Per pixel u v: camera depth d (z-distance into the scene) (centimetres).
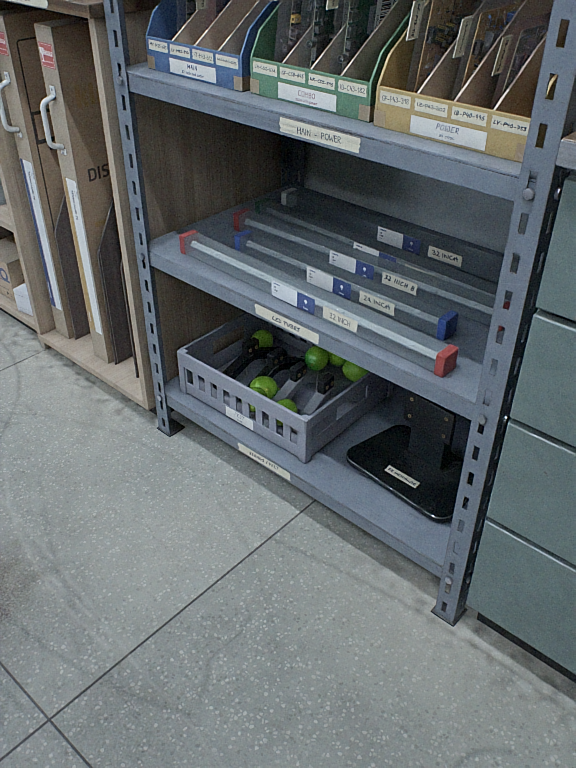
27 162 163.1
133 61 128.2
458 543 126.8
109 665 120.7
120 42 119.4
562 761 108.2
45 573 136.1
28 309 198.2
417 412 136.2
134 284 149.1
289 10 109.8
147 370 162.1
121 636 125.2
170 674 119.4
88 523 146.3
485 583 115.0
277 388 155.0
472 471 107.9
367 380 149.4
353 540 143.0
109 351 178.4
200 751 109.2
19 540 142.6
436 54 96.1
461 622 127.8
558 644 109.9
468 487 109.9
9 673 119.3
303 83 103.5
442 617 128.1
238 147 155.8
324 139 99.8
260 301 125.3
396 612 129.4
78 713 113.9
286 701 115.7
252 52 107.8
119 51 120.6
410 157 91.8
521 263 87.3
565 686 118.0
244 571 136.7
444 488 135.6
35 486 154.9
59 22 138.9
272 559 139.0
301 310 122.9
